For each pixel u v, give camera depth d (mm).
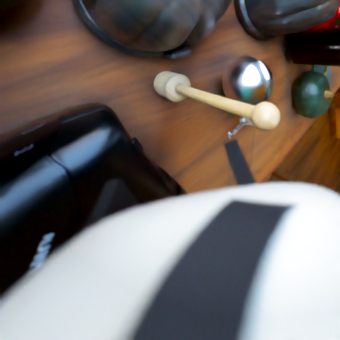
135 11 88
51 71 90
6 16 76
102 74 113
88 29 109
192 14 104
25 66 80
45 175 50
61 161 55
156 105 140
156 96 141
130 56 129
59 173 53
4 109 73
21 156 52
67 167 55
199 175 161
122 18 90
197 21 113
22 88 78
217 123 183
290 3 176
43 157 53
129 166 75
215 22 127
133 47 117
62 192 51
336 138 3141
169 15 96
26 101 79
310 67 345
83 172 58
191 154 158
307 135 2303
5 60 74
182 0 97
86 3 95
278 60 269
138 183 75
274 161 249
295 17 183
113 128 77
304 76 280
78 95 100
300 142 2162
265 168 234
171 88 126
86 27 108
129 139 83
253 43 232
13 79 76
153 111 138
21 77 78
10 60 76
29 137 59
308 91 262
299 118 306
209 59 183
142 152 89
